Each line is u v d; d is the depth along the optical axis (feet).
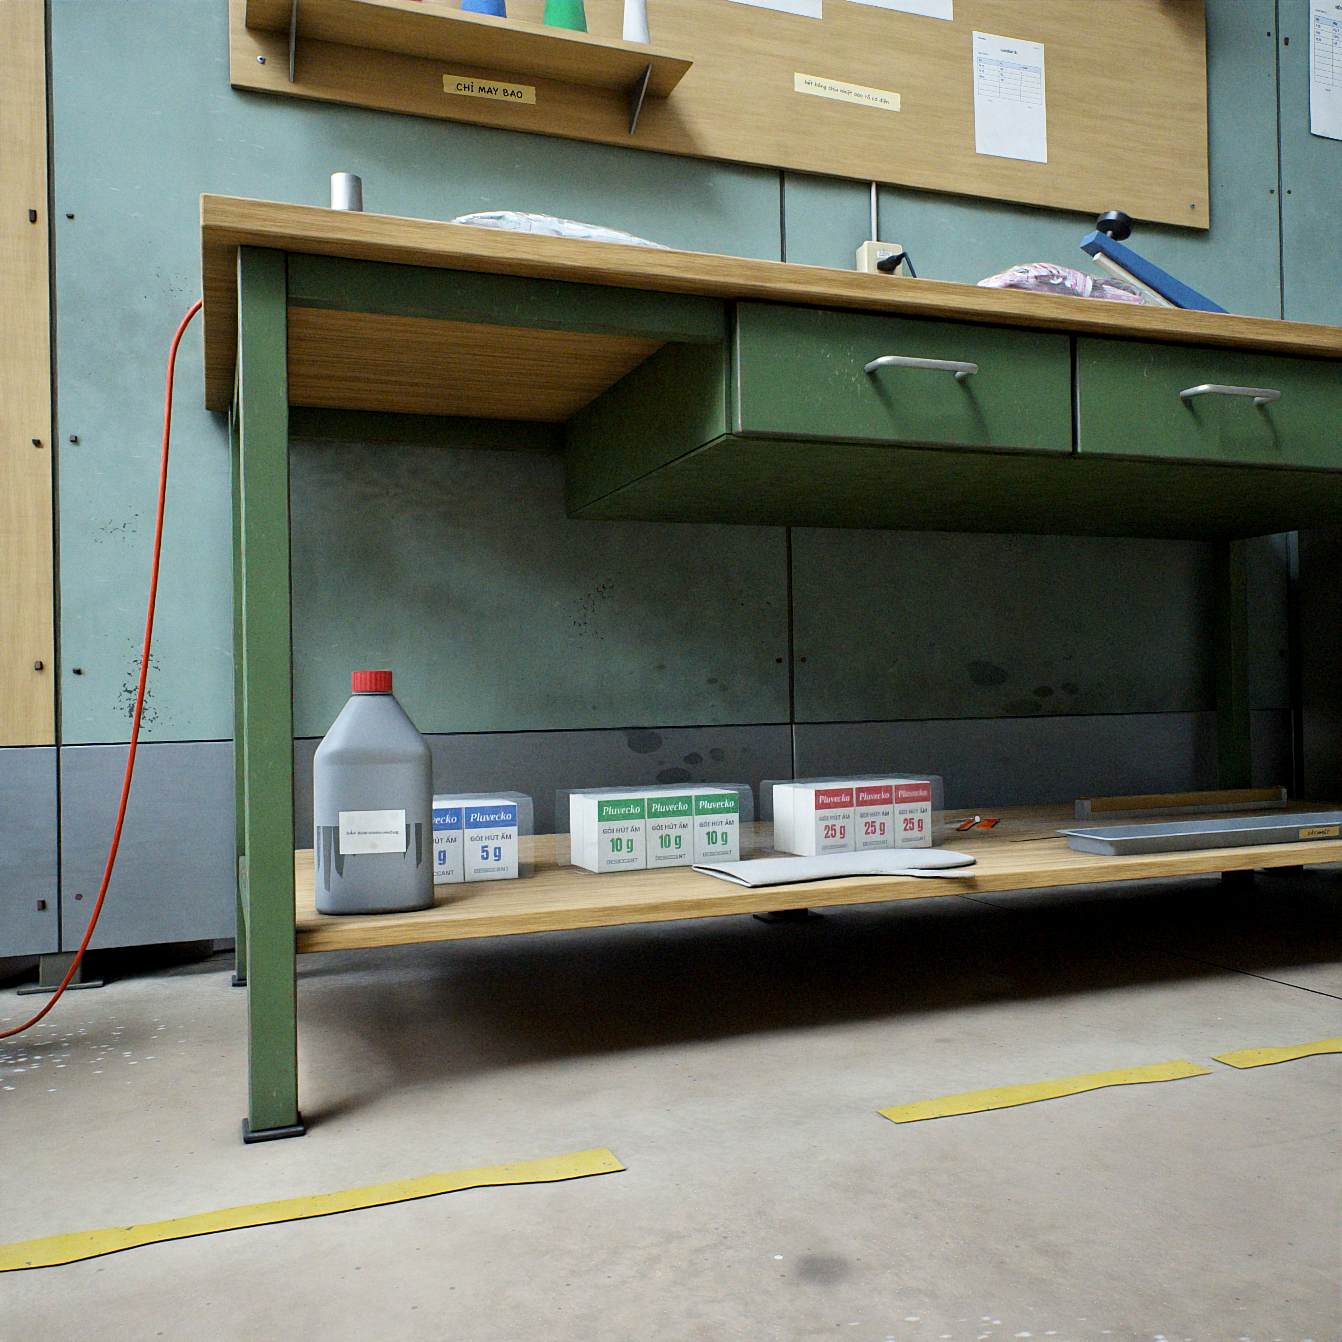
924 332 4.247
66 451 5.312
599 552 6.159
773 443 4.123
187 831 5.453
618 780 6.170
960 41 6.926
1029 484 5.075
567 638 6.091
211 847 5.487
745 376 4.002
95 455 5.352
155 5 5.477
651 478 4.762
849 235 6.702
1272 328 4.714
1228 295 7.646
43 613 5.268
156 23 5.477
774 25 6.513
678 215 6.347
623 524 6.207
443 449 5.890
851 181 6.713
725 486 4.982
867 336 4.166
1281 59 7.834
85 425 5.341
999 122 7.007
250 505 3.476
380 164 5.812
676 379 4.447
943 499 5.441
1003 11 7.033
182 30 5.514
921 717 6.804
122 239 5.408
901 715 6.759
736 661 6.413
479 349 4.585
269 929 3.471
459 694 5.894
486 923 3.757
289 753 3.500
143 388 5.426
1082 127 7.216
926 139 6.834
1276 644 7.730
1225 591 7.324
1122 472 4.828
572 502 5.740
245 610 3.466
